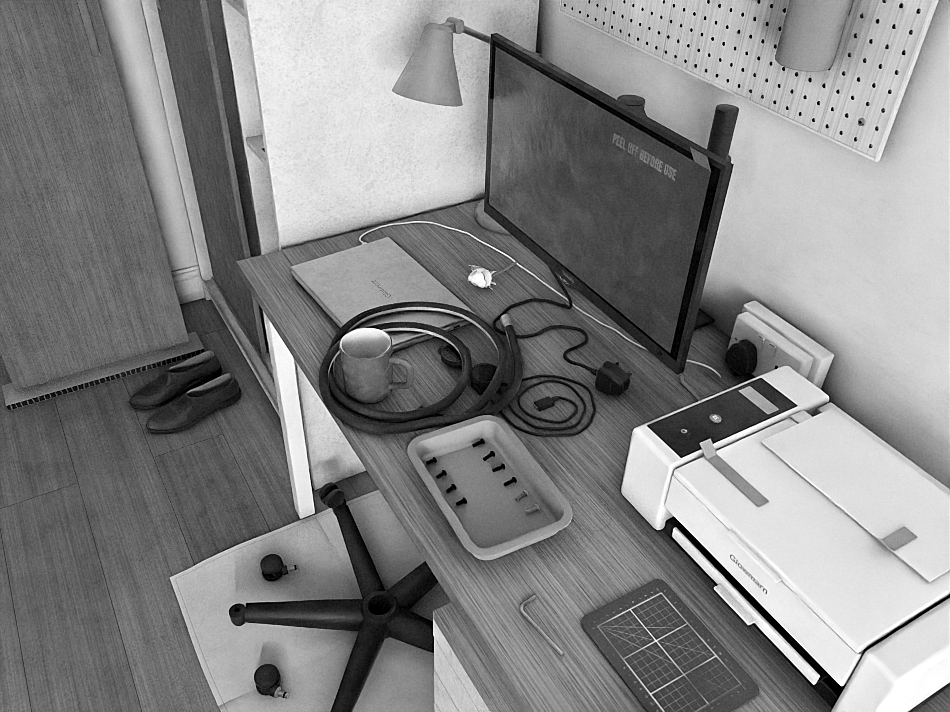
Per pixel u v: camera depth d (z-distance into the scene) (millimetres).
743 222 1406
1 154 2105
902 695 851
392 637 1810
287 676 1751
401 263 1614
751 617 991
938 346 1158
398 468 1215
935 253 1121
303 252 1675
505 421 1300
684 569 1087
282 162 1597
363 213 1756
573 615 1028
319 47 1508
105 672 1752
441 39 1358
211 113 2053
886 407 1265
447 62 1372
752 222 1388
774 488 1020
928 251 1129
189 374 2429
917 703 919
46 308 2326
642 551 1108
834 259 1266
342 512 1980
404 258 1629
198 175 2454
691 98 1425
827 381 1350
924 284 1148
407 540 2037
